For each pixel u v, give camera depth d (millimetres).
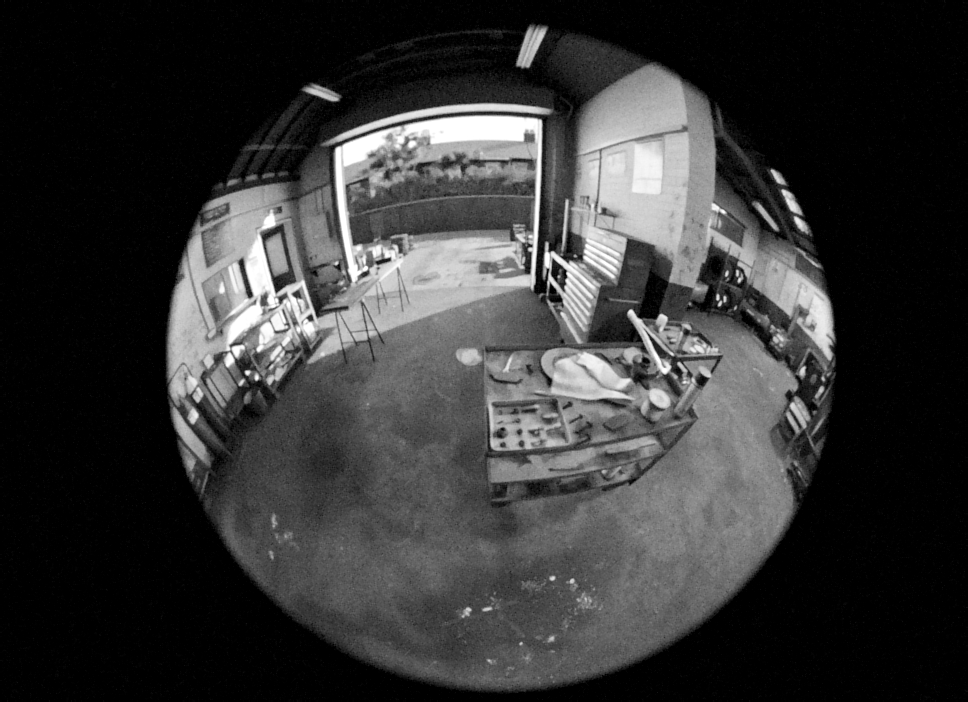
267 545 539
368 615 482
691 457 1324
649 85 468
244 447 1110
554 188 2758
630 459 854
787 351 2174
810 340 1400
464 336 2676
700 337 1314
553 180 2458
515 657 374
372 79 812
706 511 914
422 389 1988
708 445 1372
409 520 1083
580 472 802
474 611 650
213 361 985
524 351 1058
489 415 768
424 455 1473
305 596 385
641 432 688
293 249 2514
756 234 2569
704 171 701
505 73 1347
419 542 977
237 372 1504
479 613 641
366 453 1426
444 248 7056
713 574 465
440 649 394
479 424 1713
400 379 2080
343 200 2555
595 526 1057
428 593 715
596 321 1682
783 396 1590
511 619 611
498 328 2824
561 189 2766
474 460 1467
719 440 1381
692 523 886
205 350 901
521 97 1506
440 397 1921
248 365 1370
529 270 4676
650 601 532
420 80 1283
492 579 827
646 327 1252
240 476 856
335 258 3080
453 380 2091
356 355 2369
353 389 1939
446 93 1385
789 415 1079
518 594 747
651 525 979
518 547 991
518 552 966
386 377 2095
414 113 1567
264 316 1656
